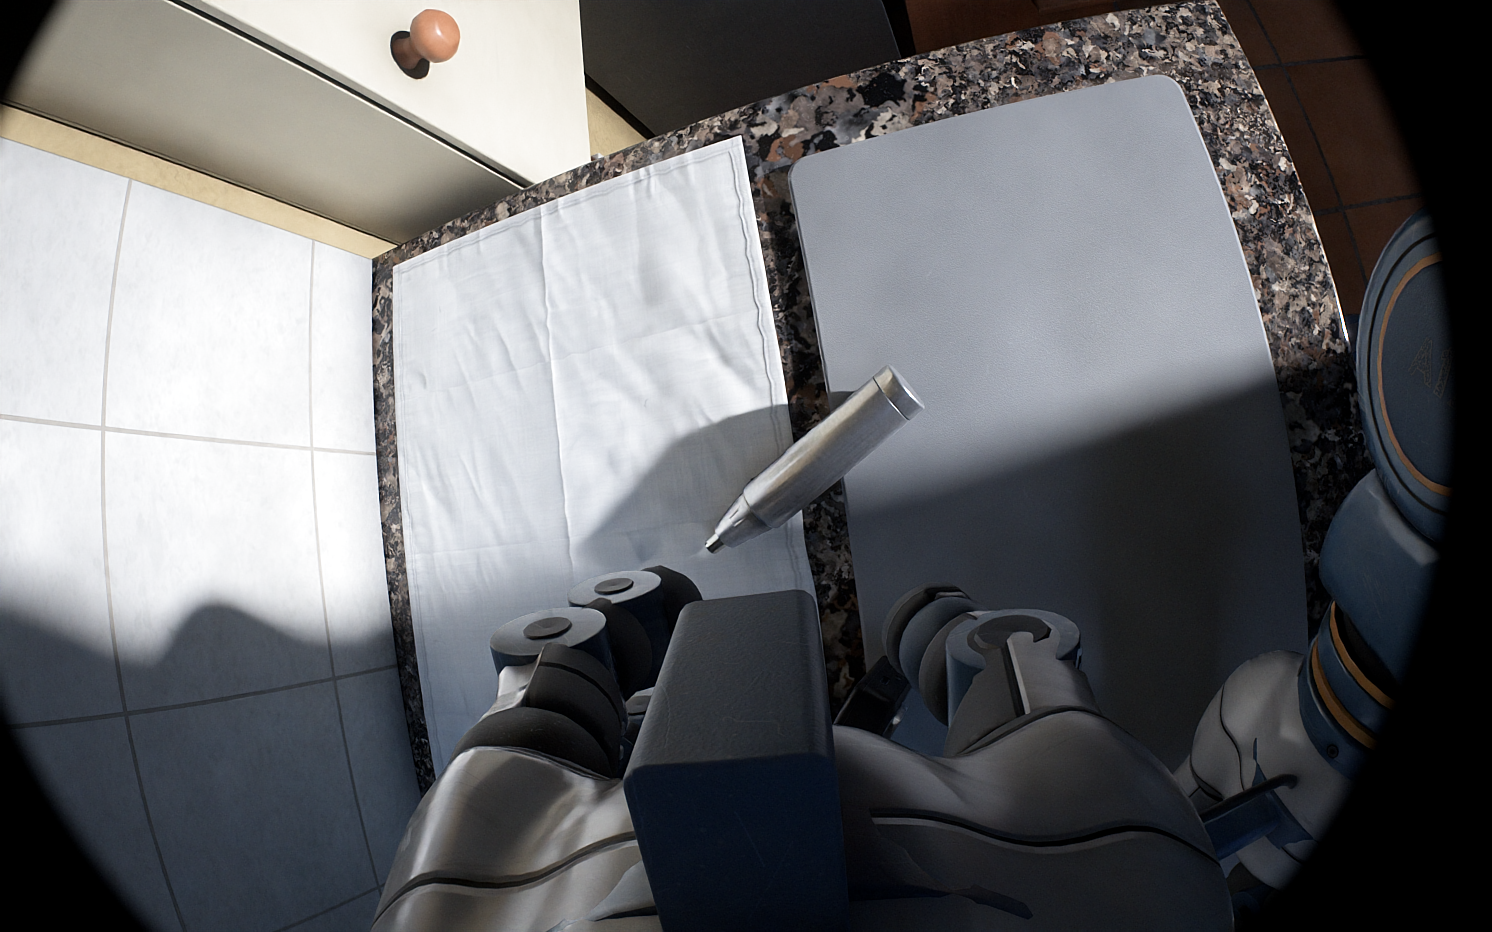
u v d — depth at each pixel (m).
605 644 0.127
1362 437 0.231
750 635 0.062
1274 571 0.243
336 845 0.353
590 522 0.394
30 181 0.246
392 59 0.359
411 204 0.478
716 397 0.370
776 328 0.362
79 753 0.226
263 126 0.344
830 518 0.340
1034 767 0.067
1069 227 0.301
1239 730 0.155
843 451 0.311
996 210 0.316
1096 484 0.286
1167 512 0.270
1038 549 0.293
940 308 0.324
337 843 0.354
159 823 0.253
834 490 0.341
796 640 0.059
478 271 0.451
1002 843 0.056
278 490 0.390
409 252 0.484
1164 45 0.286
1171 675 0.259
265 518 0.377
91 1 0.202
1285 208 0.256
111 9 0.213
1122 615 0.273
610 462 0.393
